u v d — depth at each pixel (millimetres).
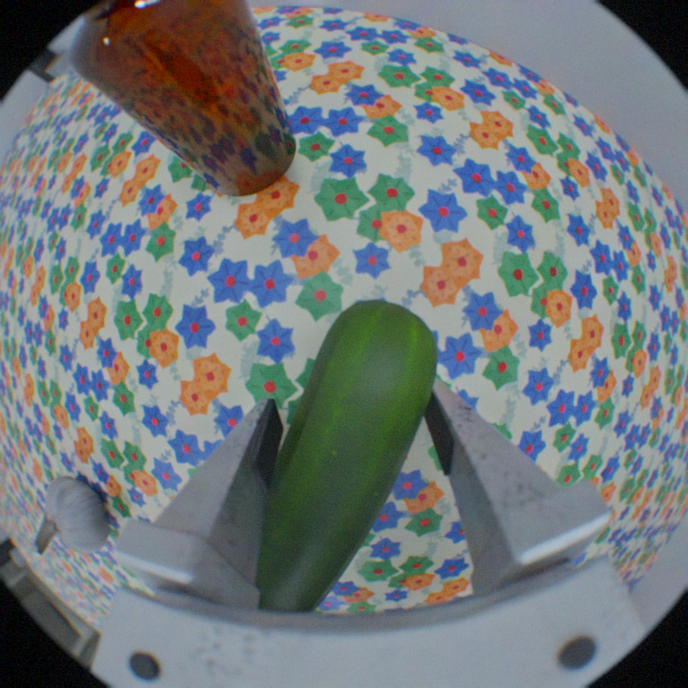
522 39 81
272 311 120
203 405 124
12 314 124
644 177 107
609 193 110
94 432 128
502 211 114
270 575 77
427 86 109
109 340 123
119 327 122
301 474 84
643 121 75
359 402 79
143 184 116
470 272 117
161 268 119
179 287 120
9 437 135
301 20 105
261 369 122
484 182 113
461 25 92
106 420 126
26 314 124
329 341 88
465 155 113
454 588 130
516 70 105
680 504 126
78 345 124
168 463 127
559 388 120
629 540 128
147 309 121
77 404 127
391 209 116
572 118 107
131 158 115
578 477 123
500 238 115
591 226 113
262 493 80
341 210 116
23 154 113
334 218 116
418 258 117
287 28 106
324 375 84
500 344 119
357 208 116
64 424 128
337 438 81
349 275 118
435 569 129
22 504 143
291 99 112
